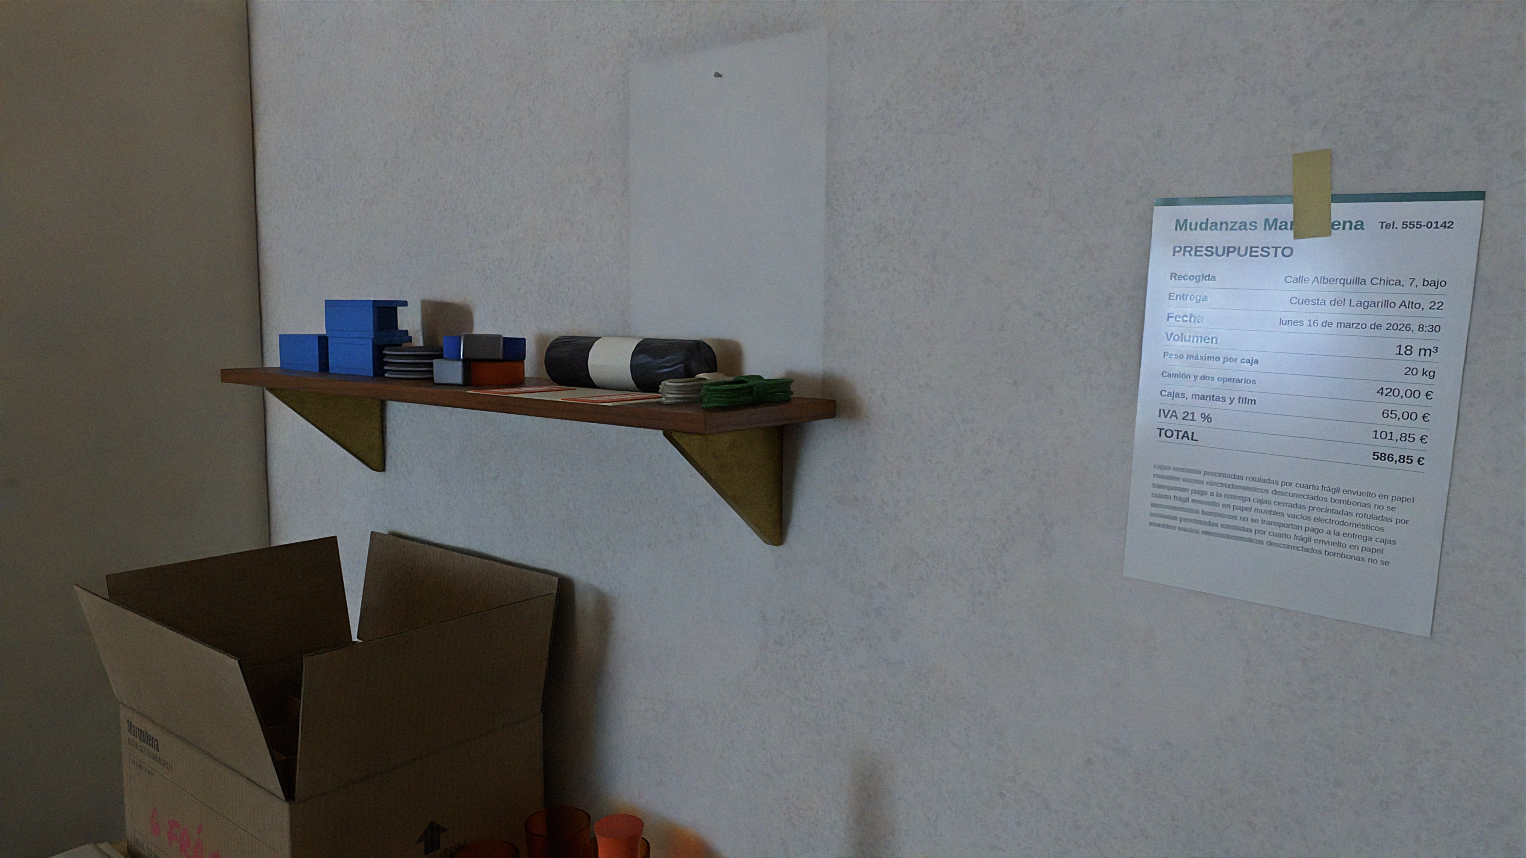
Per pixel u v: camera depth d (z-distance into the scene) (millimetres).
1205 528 802
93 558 1541
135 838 1262
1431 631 715
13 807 1486
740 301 1073
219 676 1004
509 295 1304
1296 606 766
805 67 1000
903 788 995
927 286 937
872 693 1009
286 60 1593
